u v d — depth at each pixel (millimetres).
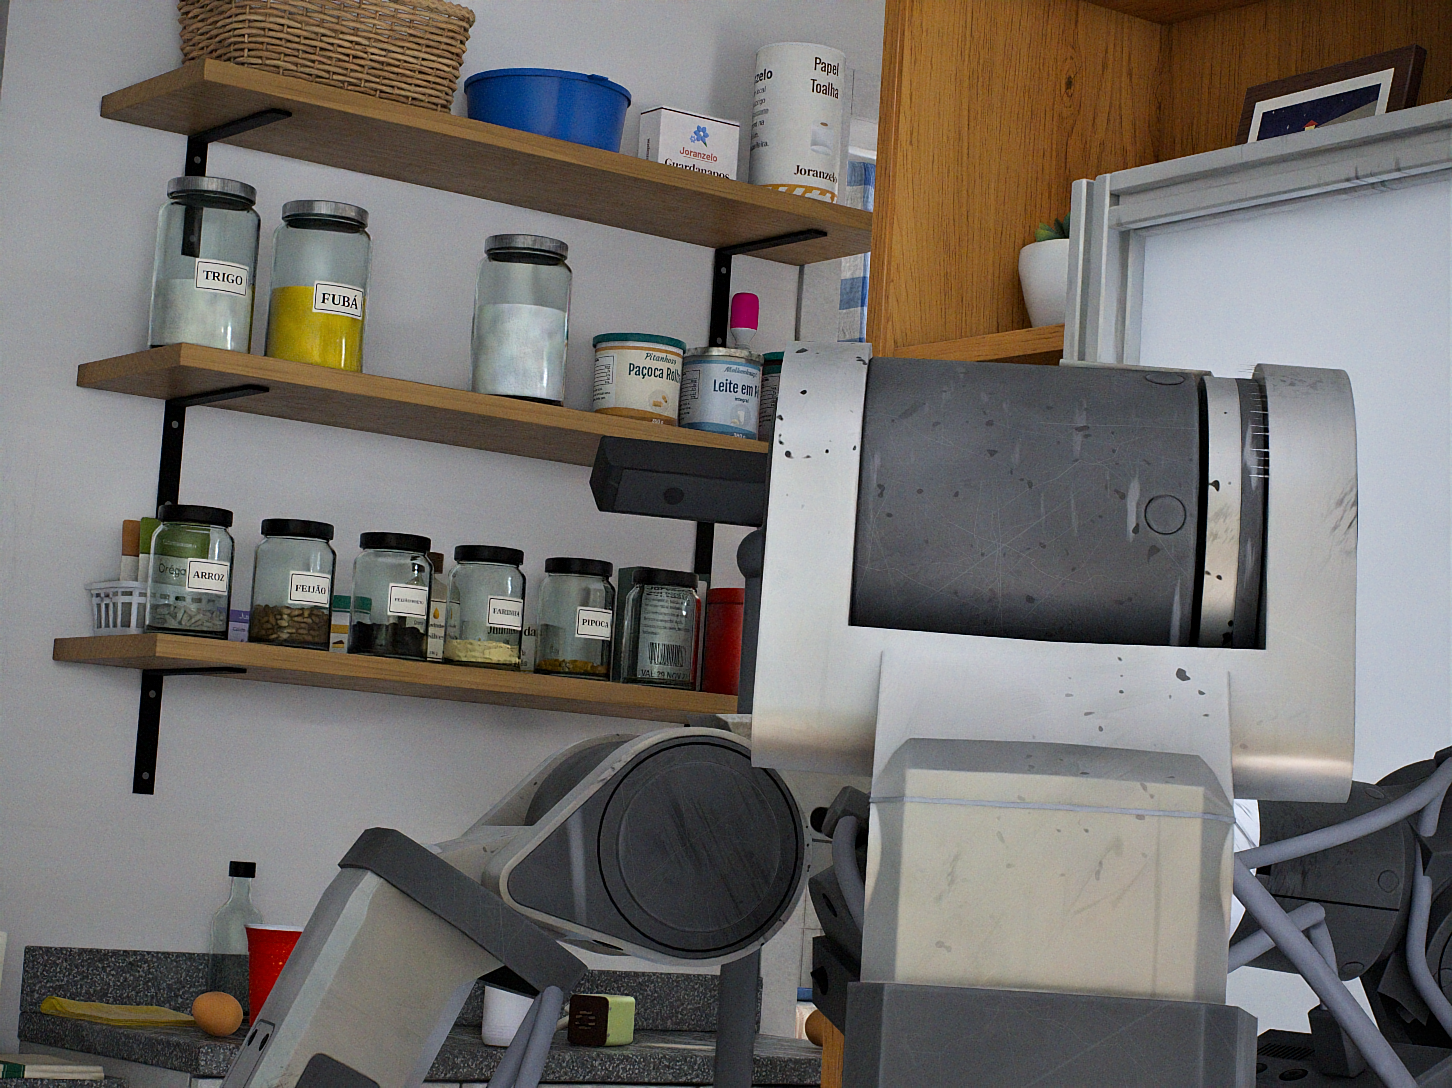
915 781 442
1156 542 478
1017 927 438
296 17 3317
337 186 3594
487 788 3678
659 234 3849
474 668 3381
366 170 3595
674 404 3672
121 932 3386
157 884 3415
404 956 795
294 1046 785
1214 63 2341
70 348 3383
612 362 3653
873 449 484
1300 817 871
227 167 3509
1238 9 2327
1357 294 1519
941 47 2251
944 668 467
